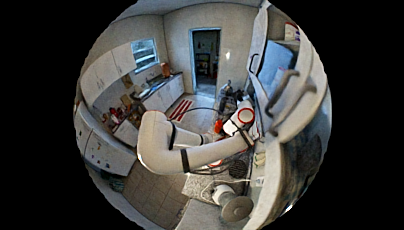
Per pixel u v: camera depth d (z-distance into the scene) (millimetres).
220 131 832
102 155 425
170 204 713
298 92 53
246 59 1384
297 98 57
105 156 481
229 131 384
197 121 1993
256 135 590
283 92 121
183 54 1822
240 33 1002
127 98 1196
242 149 294
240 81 1841
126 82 1124
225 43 1300
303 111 58
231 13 687
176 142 324
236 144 276
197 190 447
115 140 912
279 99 136
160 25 1102
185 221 107
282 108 121
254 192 296
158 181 1003
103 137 531
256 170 434
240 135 322
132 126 1236
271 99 132
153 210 513
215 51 3140
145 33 931
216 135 800
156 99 1639
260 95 261
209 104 2437
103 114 690
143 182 914
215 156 232
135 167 1091
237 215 117
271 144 130
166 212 560
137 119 1557
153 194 790
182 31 1304
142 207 470
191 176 530
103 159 421
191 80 2412
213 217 174
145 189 819
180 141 337
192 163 202
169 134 278
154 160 166
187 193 424
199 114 2155
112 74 637
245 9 470
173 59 2025
